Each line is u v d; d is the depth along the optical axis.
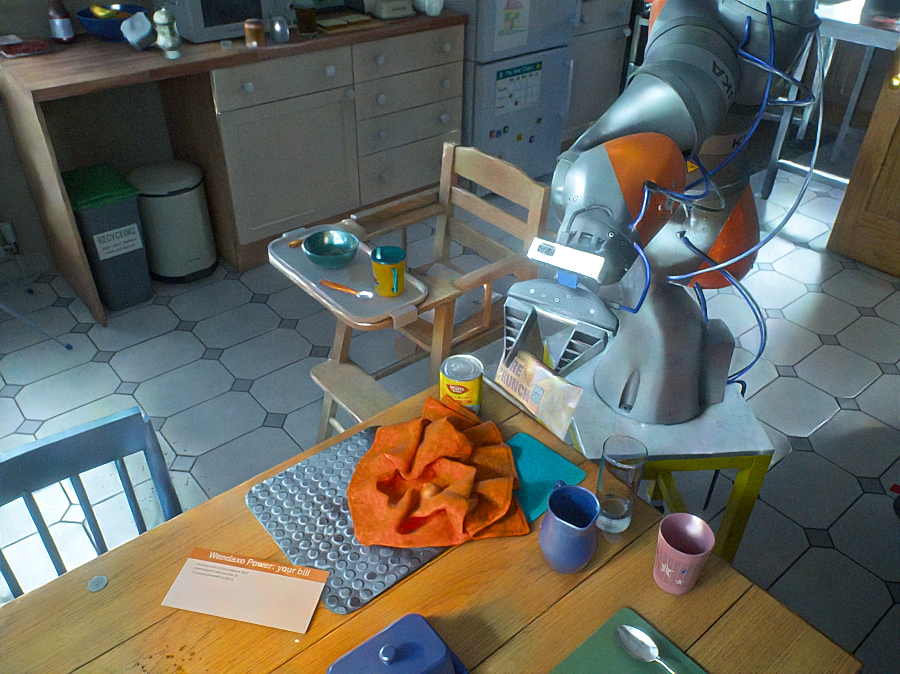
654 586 1.063
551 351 1.693
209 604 1.023
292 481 1.208
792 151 4.439
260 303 3.003
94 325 2.857
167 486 1.238
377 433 1.270
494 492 1.134
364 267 1.733
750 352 2.796
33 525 2.068
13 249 2.993
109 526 2.071
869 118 4.681
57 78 2.406
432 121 3.433
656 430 1.484
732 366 2.720
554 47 3.649
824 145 4.532
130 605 1.022
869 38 3.239
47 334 2.635
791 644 0.992
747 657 0.976
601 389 1.557
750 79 1.110
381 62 3.064
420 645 0.911
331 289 1.652
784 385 2.635
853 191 3.261
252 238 3.096
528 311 0.909
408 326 1.868
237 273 3.190
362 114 3.165
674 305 1.424
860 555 2.037
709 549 0.996
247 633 0.991
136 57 2.617
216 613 1.012
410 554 1.095
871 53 3.964
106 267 2.810
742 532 1.590
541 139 3.851
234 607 1.019
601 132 1.018
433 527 1.104
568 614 1.023
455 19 3.226
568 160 0.976
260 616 1.008
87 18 2.670
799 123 4.509
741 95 1.130
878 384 2.650
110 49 2.694
